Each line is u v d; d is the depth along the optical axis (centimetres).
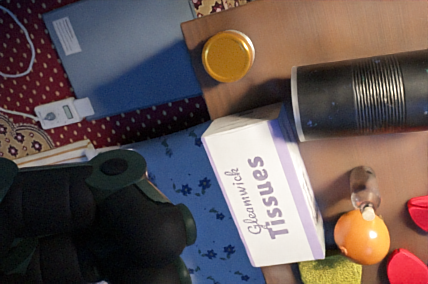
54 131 109.6
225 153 52.8
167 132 101.1
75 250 7.5
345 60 47.0
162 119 100.1
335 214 60.3
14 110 110.4
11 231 6.8
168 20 88.9
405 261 59.0
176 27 89.0
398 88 42.1
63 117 104.2
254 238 56.7
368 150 55.4
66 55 98.6
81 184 7.1
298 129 46.3
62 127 108.3
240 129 51.0
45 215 6.9
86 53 97.0
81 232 7.7
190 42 55.9
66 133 108.8
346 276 62.2
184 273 7.2
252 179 53.2
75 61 98.6
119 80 97.5
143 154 94.7
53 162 109.8
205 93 58.2
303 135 47.1
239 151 52.1
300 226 54.1
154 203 6.7
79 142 107.2
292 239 55.1
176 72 93.1
